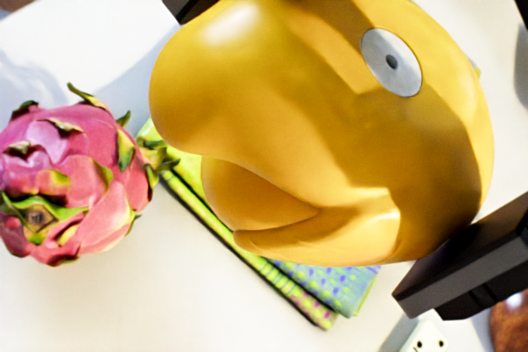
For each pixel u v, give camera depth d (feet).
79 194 1.117
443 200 0.549
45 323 1.319
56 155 1.110
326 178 0.499
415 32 0.574
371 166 0.506
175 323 1.436
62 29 1.505
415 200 0.533
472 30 2.096
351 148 0.498
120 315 1.390
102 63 1.526
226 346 1.471
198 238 1.513
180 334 1.434
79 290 1.367
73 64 1.495
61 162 1.107
